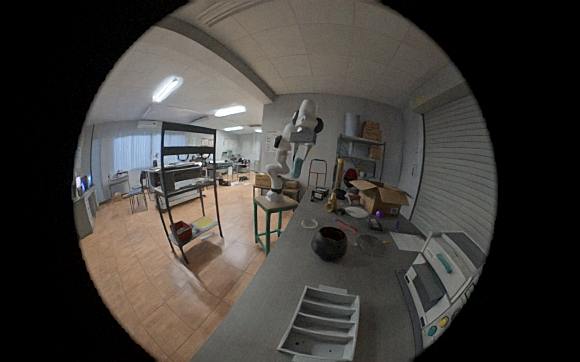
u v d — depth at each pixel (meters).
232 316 0.145
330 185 2.748
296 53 1.091
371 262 0.291
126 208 1.501
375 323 0.111
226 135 7.205
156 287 0.539
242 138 8.524
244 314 0.155
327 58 1.101
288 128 0.825
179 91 1.639
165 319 0.308
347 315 0.145
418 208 1.386
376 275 0.239
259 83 1.878
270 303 0.188
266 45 0.923
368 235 0.413
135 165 2.390
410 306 0.104
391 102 1.695
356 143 2.354
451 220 0.589
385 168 2.260
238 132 7.731
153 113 2.125
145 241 1.001
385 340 0.061
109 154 1.149
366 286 0.213
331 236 0.403
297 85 2.069
